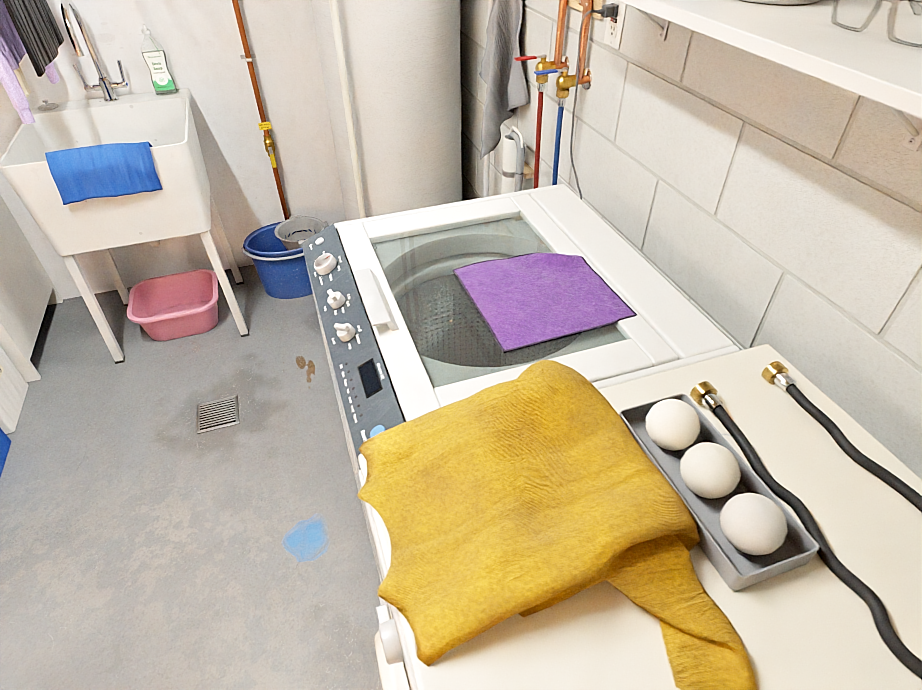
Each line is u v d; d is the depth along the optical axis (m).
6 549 1.756
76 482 1.935
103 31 2.123
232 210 2.699
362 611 1.602
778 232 1.043
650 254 1.435
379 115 2.083
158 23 2.161
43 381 2.298
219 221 2.553
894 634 0.599
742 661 0.576
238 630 1.568
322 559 1.719
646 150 1.356
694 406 0.814
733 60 1.053
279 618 1.591
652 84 1.282
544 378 0.776
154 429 2.104
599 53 1.449
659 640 0.611
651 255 1.432
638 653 0.602
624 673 0.588
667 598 0.625
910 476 0.762
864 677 0.583
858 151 0.867
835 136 0.897
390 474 0.762
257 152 2.571
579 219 1.342
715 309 1.252
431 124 2.153
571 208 1.382
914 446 0.889
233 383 2.277
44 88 2.173
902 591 0.648
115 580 1.678
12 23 1.806
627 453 0.733
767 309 1.115
